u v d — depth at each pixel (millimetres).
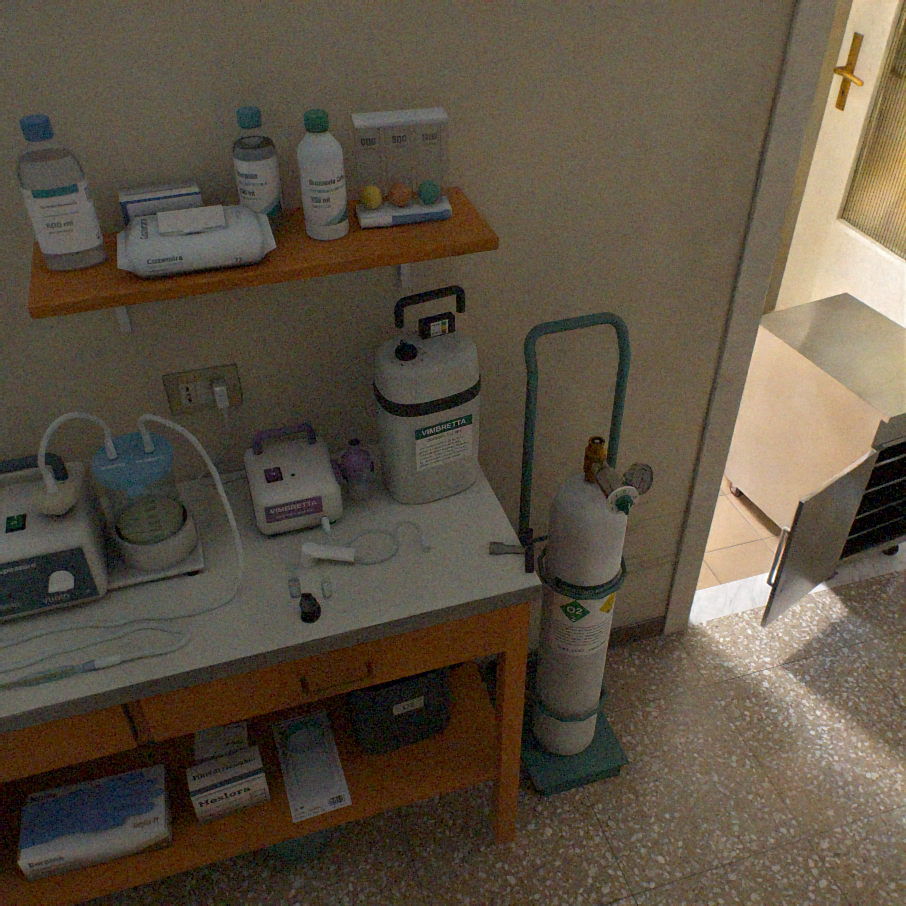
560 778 1968
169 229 1154
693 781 2005
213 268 1184
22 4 1092
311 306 1453
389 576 1402
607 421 1810
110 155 1224
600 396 1763
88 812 1591
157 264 1149
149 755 1762
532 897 1812
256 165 1215
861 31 2513
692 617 2366
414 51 1261
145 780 1641
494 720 1815
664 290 1651
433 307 1523
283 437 1593
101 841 1557
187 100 1211
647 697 2175
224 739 1746
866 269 2670
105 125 1200
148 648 1298
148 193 1231
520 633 1473
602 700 1927
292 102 1253
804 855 1875
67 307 1137
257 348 1470
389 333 1528
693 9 1346
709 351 1777
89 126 1195
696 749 2066
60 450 1475
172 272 1167
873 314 2391
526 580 1393
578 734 1953
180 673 1263
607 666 2247
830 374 2177
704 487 2007
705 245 1617
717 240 1618
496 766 1736
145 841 1590
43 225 1139
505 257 1507
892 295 2591
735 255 1651
